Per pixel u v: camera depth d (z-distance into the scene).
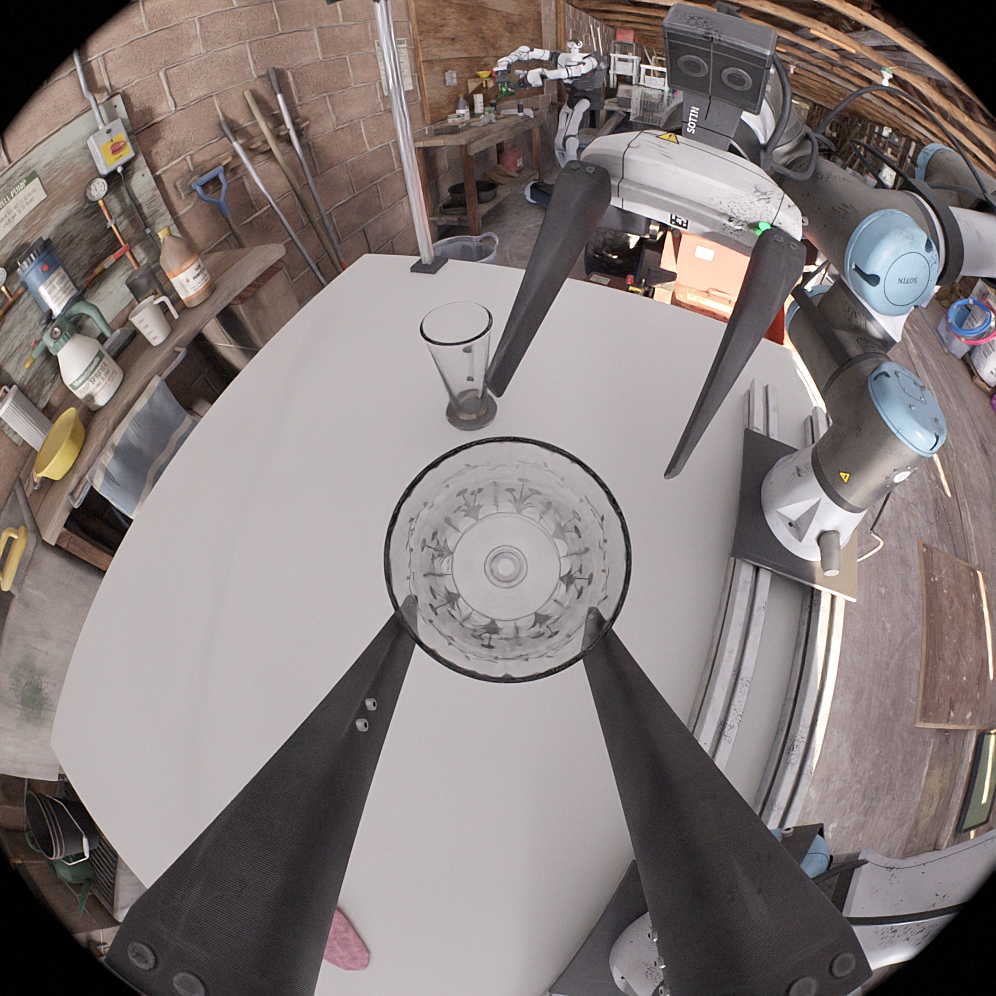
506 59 1.603
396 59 0.341
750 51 0.055
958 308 1.860
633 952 0.156
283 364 0.611
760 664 0.343
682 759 0.057
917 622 1.021
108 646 0.369
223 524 0.461
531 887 0.252
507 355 0.150
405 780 0.313
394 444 0.505
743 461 0.413
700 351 0.569
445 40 1.327
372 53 1.073
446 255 1.827
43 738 0.378
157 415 0.662
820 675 0.298
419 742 0.333
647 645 0.368
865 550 1.216
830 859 0.095
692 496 0.446
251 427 0.543
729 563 0.394
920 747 0.752
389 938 0.215
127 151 0.469
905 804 0.644
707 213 0.135
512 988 0.178
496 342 0.591
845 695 0.960
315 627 0.392
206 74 0.531
